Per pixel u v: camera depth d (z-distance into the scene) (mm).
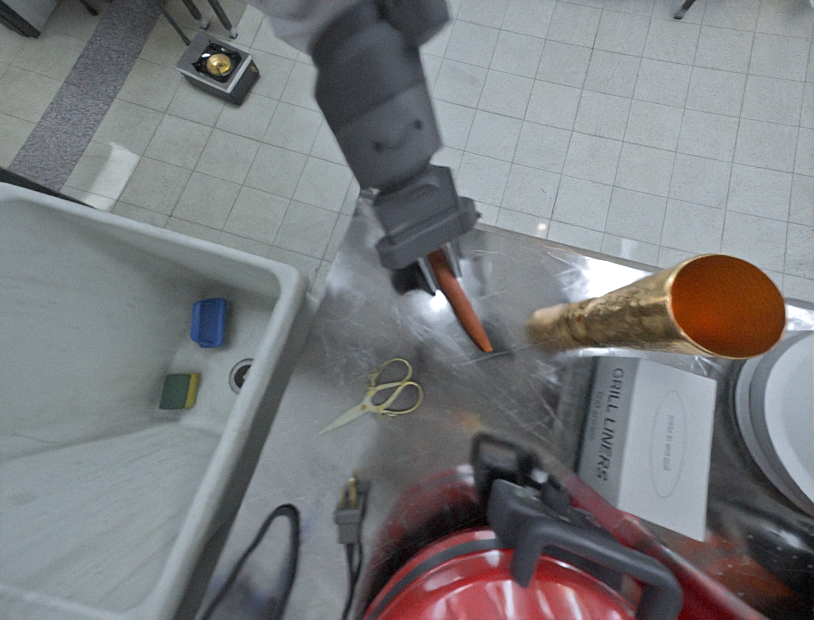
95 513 394
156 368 635
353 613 252
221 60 1368
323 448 277
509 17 1522
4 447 452
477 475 272
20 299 426
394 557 260
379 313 303
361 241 320
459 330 300
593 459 256
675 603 171
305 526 264
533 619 172
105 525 381
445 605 180
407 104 157
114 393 571
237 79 1345
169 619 314
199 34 1377
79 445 507
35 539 350
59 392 495
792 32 1485
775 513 269
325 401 285
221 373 679
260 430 416
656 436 228
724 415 284
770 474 269
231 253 369
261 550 261
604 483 236
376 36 137
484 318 302
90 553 347
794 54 1462
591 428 270
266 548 261
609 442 244
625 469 223
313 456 276
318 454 276
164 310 616
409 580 207
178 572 304
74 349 496
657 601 176
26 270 424
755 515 268
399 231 220
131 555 354
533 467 274
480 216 245
